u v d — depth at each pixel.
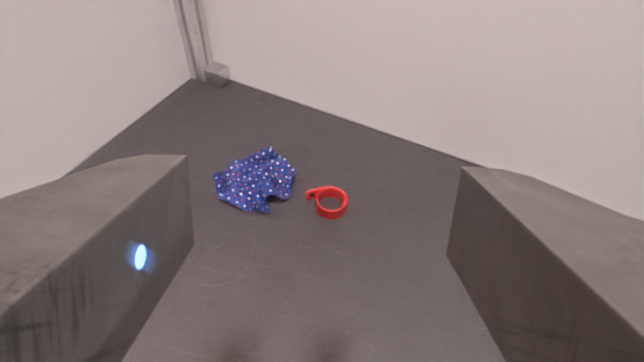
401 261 0.570
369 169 0.692
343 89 0.738
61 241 0.054
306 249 0.577
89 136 0.671
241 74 0.834
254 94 0.826
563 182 0.659
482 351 0.488
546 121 0.602
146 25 0.696
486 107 0.631
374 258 0.571
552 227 0.065
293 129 0.756
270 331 0.494
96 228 0.058
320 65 0.725
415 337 0.496
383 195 0.653
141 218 0.071
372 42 0.646
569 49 0.521
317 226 0.605
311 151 0.717
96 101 0.658
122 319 0.066
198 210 0.616
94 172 0.082
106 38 0.632
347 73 0.709
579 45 0.512
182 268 0.547
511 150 0.663
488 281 0.078
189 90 0.826
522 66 0.563
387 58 0.653
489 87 0.607
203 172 0.671
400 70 0.657
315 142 0.734
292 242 0.584
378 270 0.558
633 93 0.521
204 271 0.546
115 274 0.063
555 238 0.061
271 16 0.701
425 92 0.663
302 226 0.604
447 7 0.556
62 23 0.559
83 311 0.054
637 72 0.503
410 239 0.596
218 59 0.835
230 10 0.733
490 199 0.078
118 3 0.629
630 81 0.513
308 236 0.592
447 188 0.670
